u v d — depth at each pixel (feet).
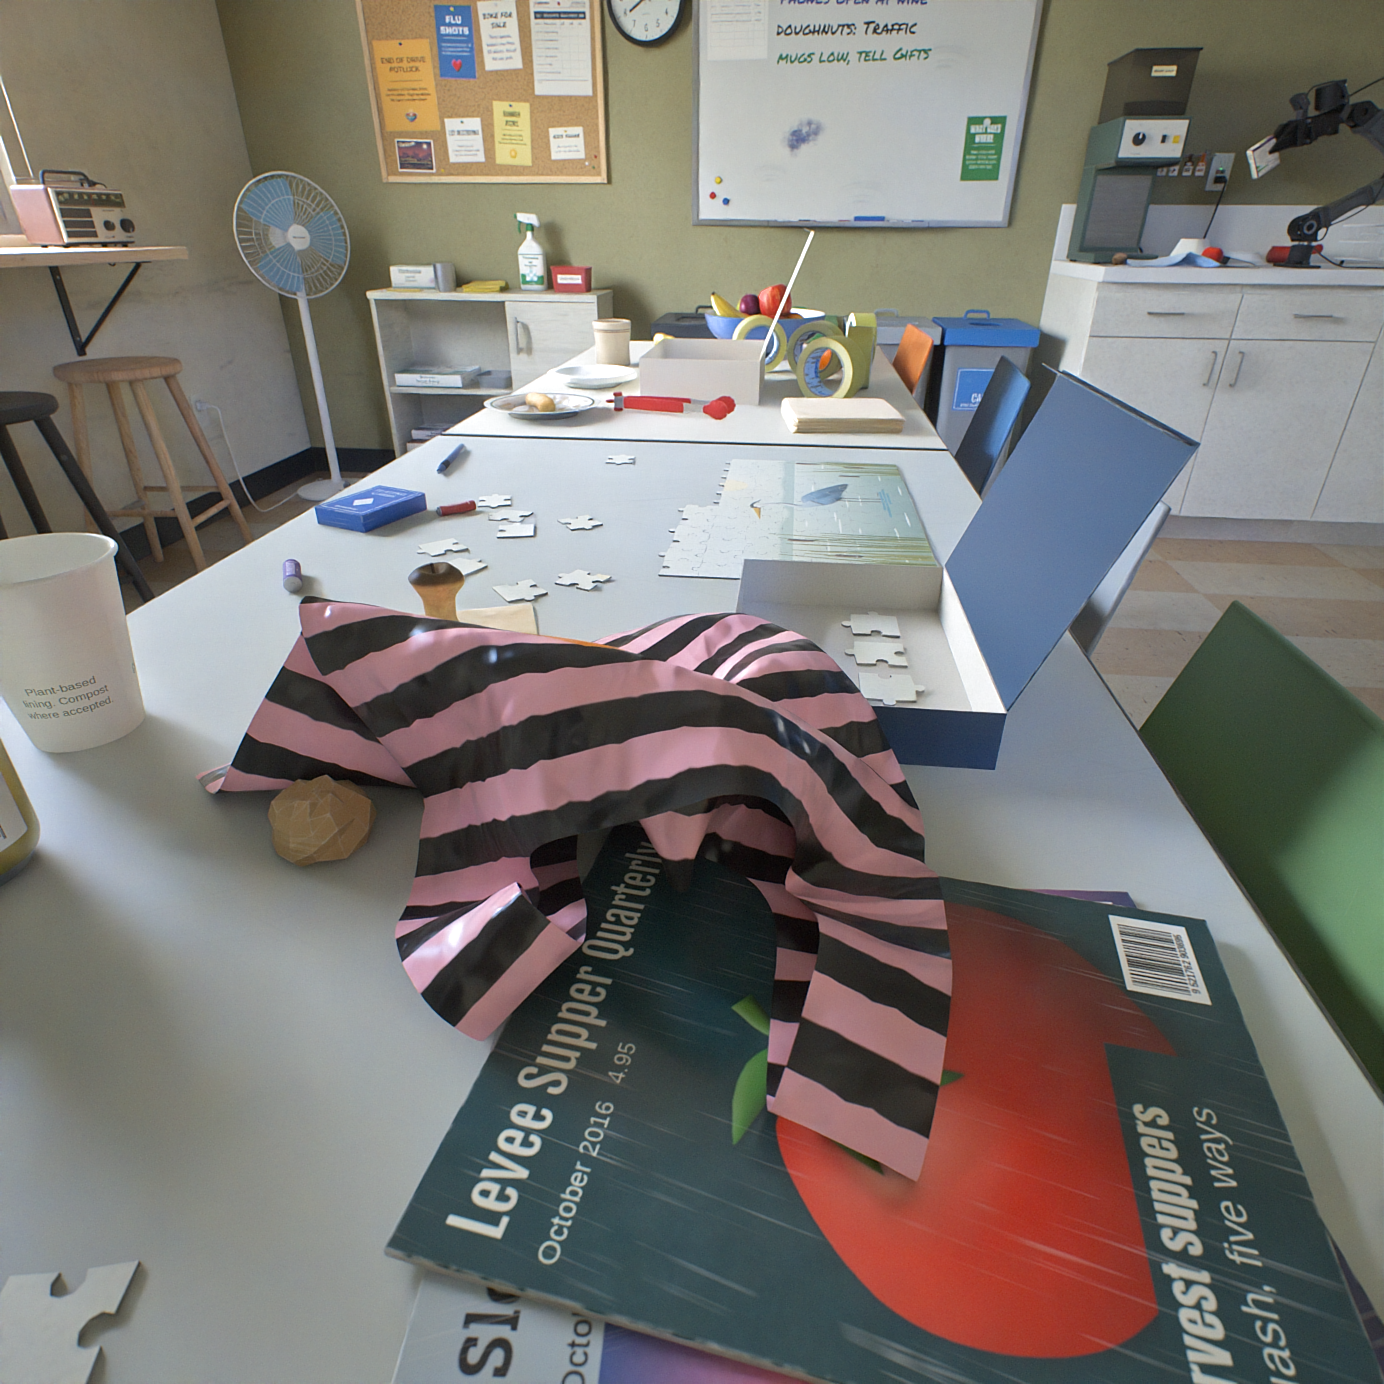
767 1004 1.070
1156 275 8.696
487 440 3.985
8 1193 0.882
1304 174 9.849
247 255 11.011
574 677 1.141
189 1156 0.918
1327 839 1.342
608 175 10.597
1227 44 9.358
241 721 1.721
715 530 2.804
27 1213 0.864
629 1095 0.957
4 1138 0.935
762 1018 1.051
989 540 1.938
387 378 11.141
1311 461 9.461
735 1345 0.744
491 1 9.833
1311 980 1.287
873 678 1.881
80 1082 0.996
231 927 1.217
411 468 3.518
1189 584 8.974
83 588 1.508
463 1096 0.983
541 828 1.132
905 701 1.797
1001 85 9.714
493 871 1.271
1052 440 1.816
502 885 1.263
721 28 9.729
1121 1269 0.800
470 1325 0.767
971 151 10.045
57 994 1.109
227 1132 0.943
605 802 1.083
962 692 1.842
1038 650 1.495
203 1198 0.879
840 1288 0.784
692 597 2.312
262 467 11.578
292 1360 0.754
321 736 1.368
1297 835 1.404
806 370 4.807
